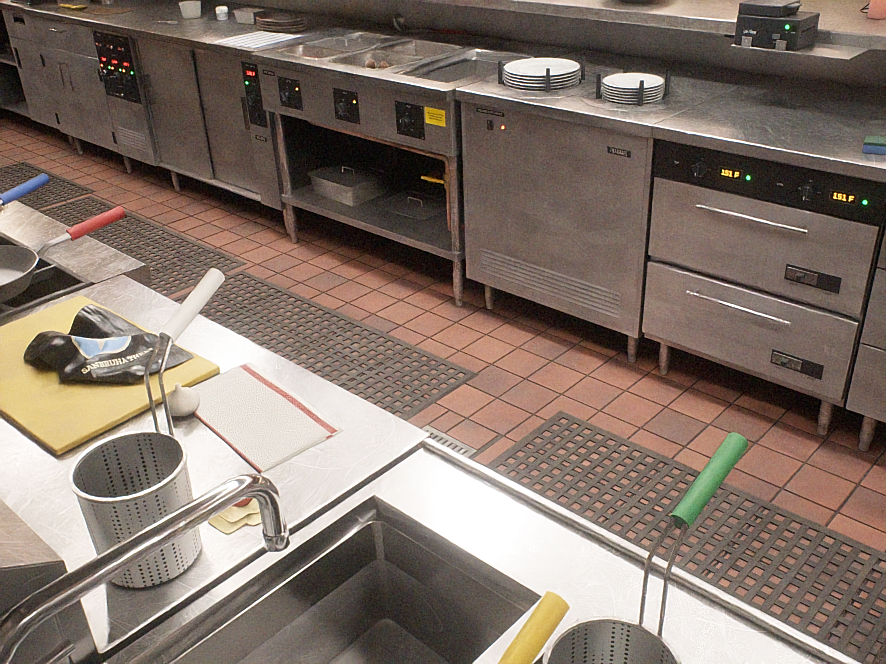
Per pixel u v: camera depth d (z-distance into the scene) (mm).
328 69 3548
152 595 1065
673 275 2870
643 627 900
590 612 1014
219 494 789
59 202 4957
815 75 3078
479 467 1236
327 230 4452
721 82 3096
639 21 3126
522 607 1075
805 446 2749
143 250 4299
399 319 3585
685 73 3231
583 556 1093
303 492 1223
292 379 1483
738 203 2614
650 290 2956
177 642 1024
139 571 1058
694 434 2825
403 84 3290
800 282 2573
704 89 3023
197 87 4441
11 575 881
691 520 861
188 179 5220
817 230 2481
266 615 1124
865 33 2643
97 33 4837
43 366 1527
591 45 3643
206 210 4762
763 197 2553
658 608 1015
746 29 2715
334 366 3272
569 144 2952
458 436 2867
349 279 3936
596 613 1012
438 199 4052
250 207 4776
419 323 3548
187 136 4667
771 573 2281
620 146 2818
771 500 2541
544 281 3271
